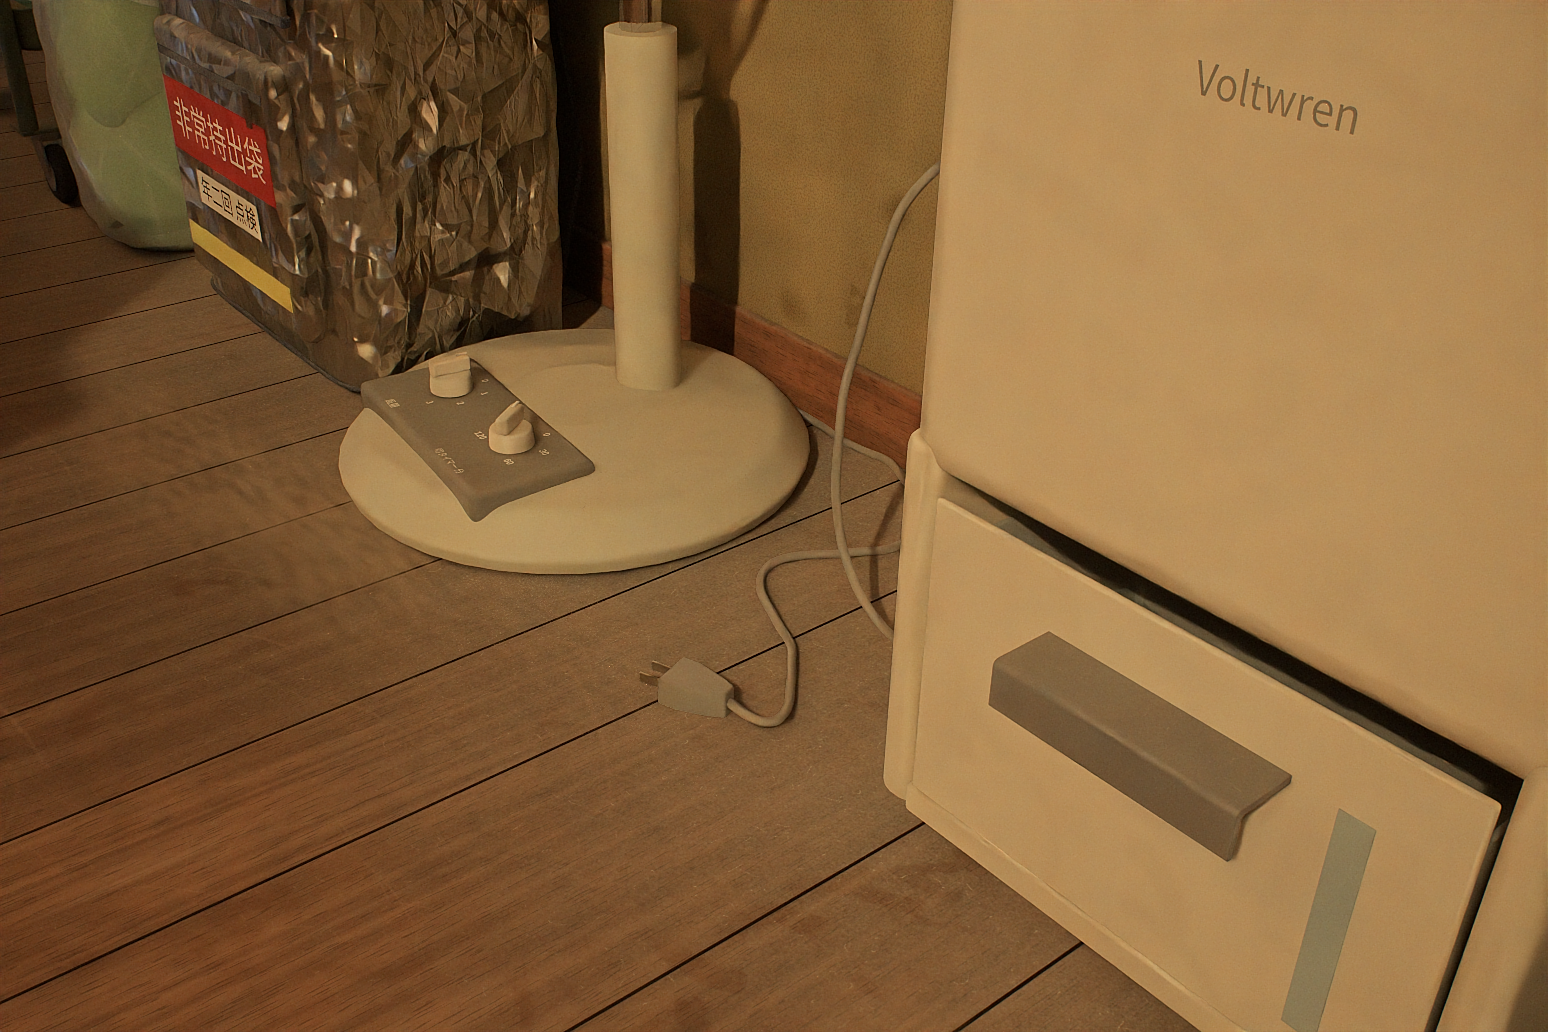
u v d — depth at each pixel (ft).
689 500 3.229
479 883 2.404
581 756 2.679
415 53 3.543
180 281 4.567
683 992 2.219
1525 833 1.619
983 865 2.391
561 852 2.468
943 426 2.139
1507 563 1.537
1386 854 1.770
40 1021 2.152
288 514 3.386
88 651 2.924
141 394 3.897
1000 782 2.291
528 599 3.108
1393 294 1.542
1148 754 1.875
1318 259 1.596
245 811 2.539
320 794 2.579
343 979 2.228
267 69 3.549
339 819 2.526
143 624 3.006
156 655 2.916
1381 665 1.694
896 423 3.585
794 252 3.729
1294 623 1.769
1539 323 1.435
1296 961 1.931
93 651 2.924
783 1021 2.176
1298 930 1.915
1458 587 1.589
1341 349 1.608
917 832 2.524
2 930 2.299
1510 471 1.504
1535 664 1.548
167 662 2.898
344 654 2.931
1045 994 2.228
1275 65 1.565
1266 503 1.747
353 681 2.856
